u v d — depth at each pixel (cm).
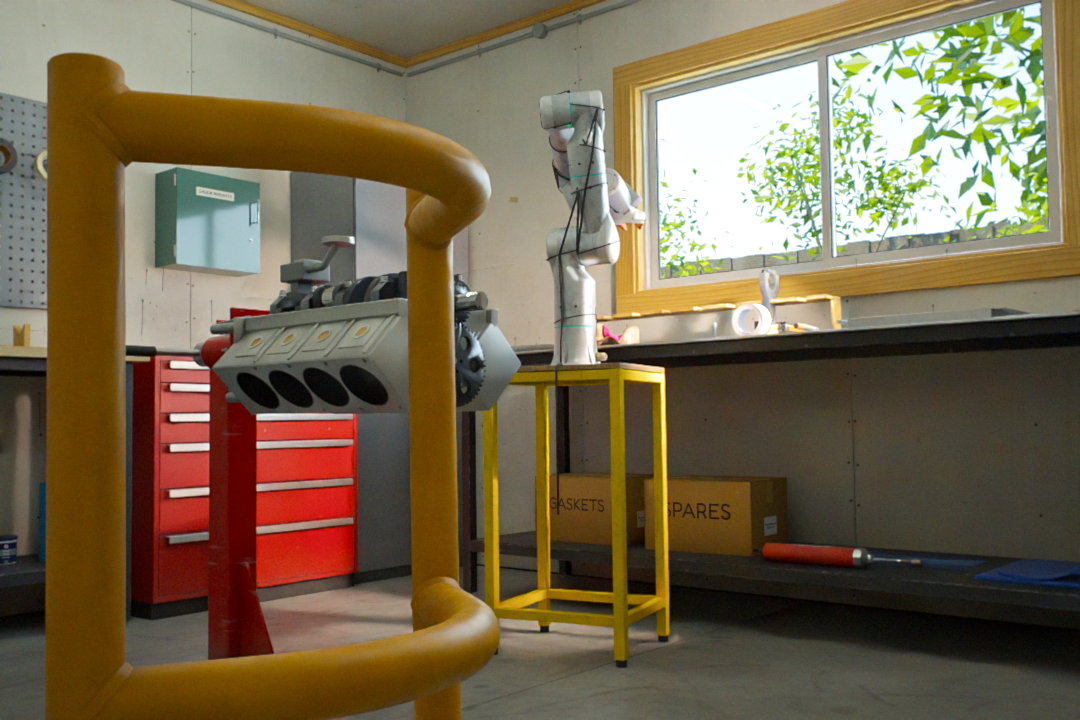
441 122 506.4
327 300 239.2
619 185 327.2
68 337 110.9
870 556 303.5
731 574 321.1
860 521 363.7
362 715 237.2
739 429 395.5
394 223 452.5
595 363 286.0
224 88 442.7
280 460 398.1
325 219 449.0
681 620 344.3
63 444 110.3
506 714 236.3
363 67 502.8
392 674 122.0
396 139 126.7
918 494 351.0
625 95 432.9
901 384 355.9
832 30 375.4
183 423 367.5
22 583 325.2
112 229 113.8
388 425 444.7
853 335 298.1
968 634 317.2
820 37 379.2
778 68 397.9
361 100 500.9
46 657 110.5
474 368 227.0
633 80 430.5
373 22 474.8
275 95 462.7
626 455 429.0
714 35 408.3
